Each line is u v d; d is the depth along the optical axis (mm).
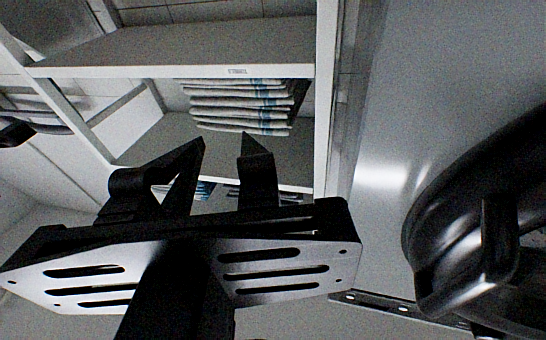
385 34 138
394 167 210
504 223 147
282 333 1322
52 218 2130
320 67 360
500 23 122
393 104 167
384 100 167
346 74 683
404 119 174
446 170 208
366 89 174
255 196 104
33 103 1140
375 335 1272
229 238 77
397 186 226
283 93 427
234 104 478
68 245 102
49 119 1207
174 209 148
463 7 121
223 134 793
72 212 2158
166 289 82
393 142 191
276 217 95
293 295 110
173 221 99
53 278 90
